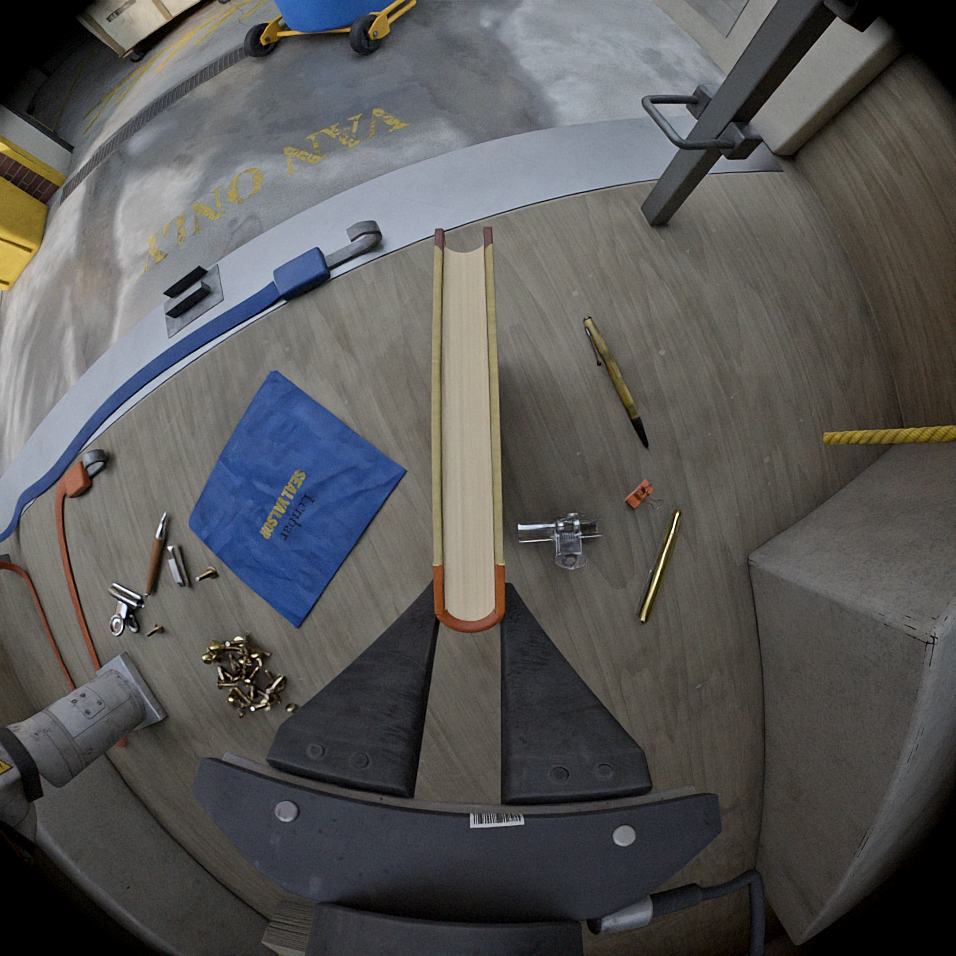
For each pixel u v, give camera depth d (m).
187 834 0.380
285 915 0.346
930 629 0.113
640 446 0.348
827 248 0.335
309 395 0.348
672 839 0.054
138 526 0.355
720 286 0.340
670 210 0.309
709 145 0.177
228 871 0.383
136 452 0.352
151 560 0.342
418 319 0.345
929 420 0.290
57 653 0.362
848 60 0.114
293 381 0.348
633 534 0.351
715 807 0.061
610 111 0.884
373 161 0.899
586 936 0.384
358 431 0.349
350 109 0.890
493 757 0.361
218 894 0.350
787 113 0.255
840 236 0.331
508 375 0.346
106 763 0.358
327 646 0.357
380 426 0.349
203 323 0.344
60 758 0.170
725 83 0.142
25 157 0.531
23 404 0.934
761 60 0.103
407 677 0.108
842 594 0.204
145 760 0.372
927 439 0.114
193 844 0.381
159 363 0.343
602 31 0.861
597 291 0.342
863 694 0.173
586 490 0.349
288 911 0.353
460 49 0.875
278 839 0.051
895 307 0.291
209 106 0.883
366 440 0.349
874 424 0.343
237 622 0.357
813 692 0.246
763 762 0.362
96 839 0.217
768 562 0.309
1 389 0.933
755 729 0.359
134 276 0.914
